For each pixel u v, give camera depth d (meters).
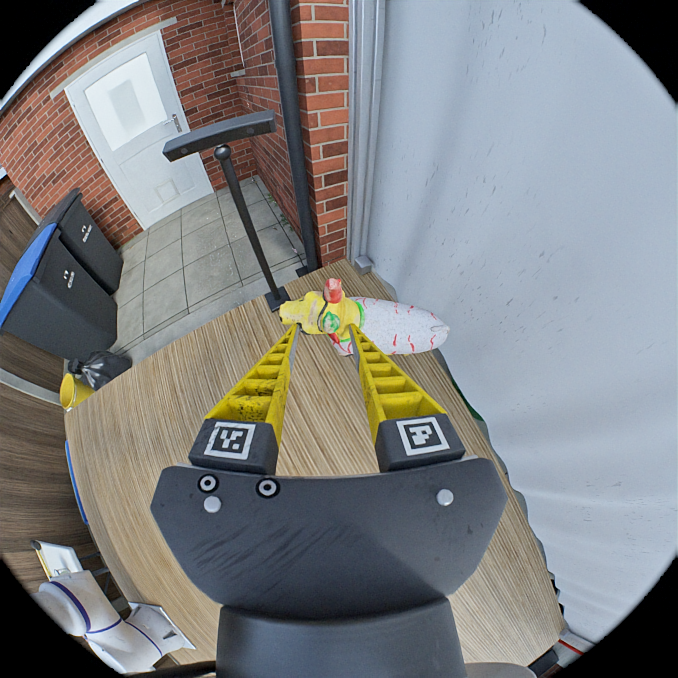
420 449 0.080
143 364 0.552
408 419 0.095
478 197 0.251
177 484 0.057
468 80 0.143
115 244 1.829
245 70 0.859
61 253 0.807
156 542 0.328
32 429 0.543
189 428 0.483
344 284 0.649
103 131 0.829
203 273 1.621
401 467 0.078
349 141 0.362
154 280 1.626
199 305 1.497
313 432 0.488
